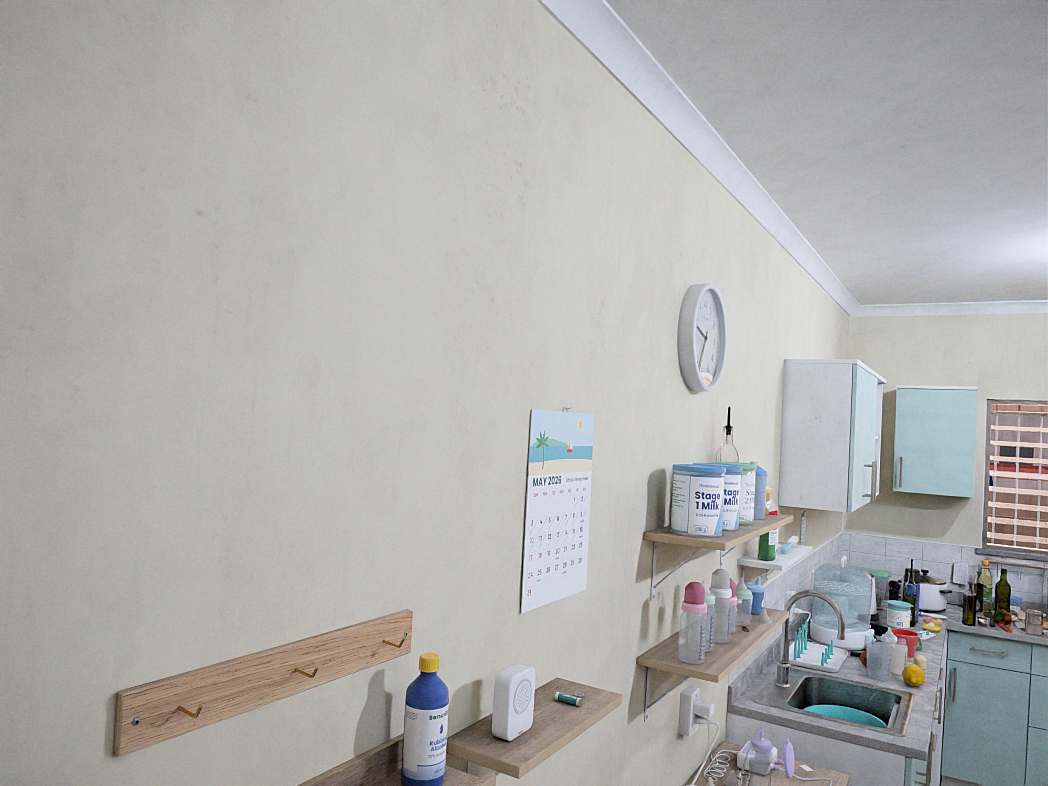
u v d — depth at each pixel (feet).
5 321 1.953
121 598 2.247
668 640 6.257
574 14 4.498
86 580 2.155
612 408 5.257
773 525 6.764
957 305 13.773
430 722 3.138
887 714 8.576
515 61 4.061
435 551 3.574
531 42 4.198
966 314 13.807
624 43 4.949
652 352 5.871
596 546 5.097
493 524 3.999
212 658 2.528
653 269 5.844
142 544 2.303
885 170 7.156
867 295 13.597
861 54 4.989
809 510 11.711
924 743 7.154
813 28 4.705
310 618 2.905
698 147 6.526
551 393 4.502
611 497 5.284
